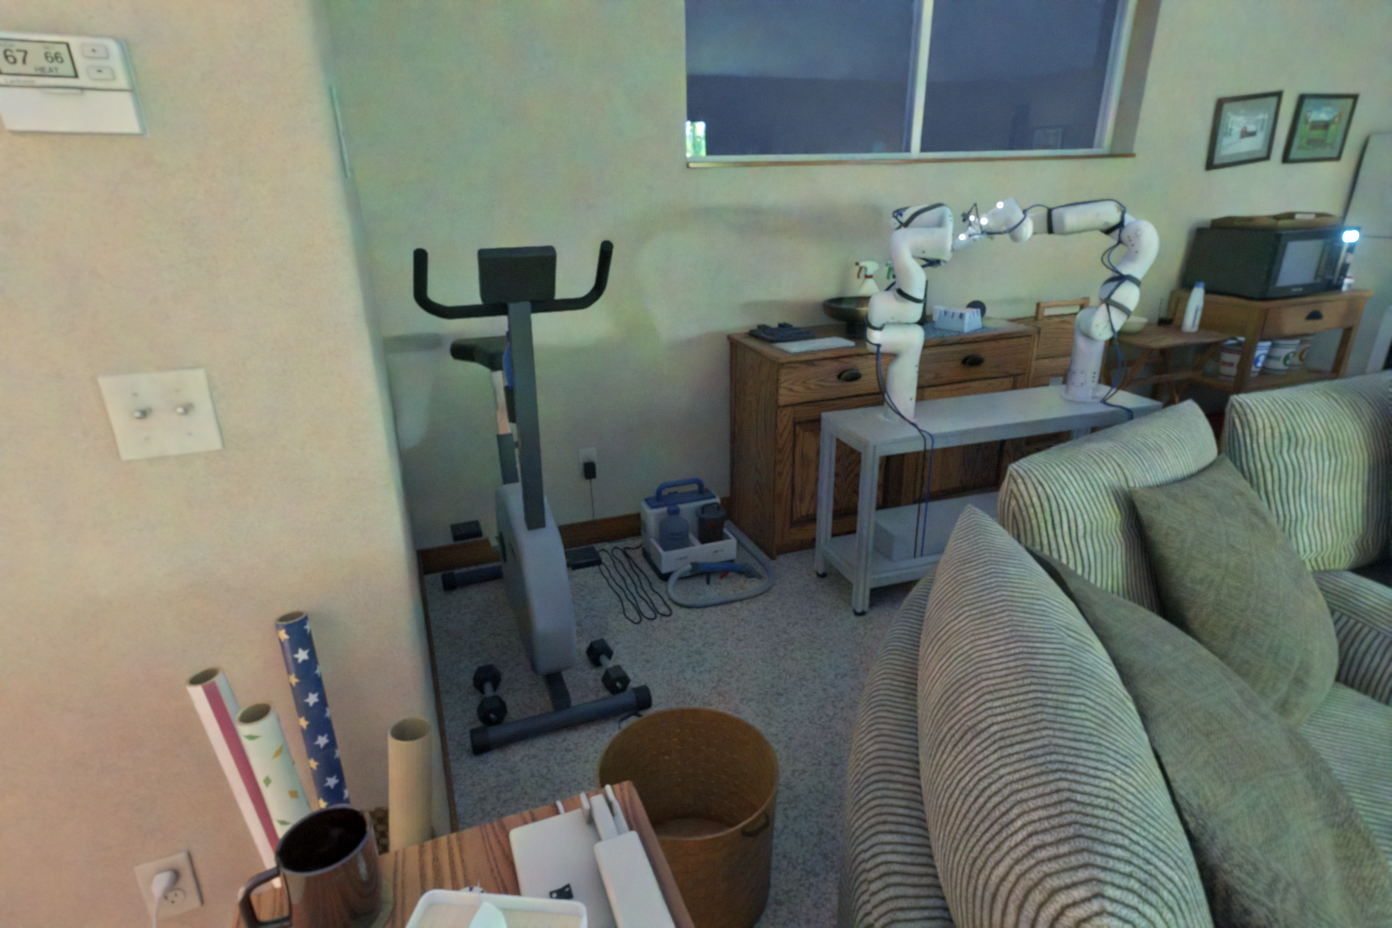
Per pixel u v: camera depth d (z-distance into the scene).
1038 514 1.362
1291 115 3.745
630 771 1.688
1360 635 1.522
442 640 2.497
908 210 2.369
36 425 0.990
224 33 0.931
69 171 0.922
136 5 0.897
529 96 2.517
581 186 2.664
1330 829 0.957
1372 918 0.914
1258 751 0.929
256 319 1.037
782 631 2.515
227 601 1.141
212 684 1.006
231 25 0.931
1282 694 1.322
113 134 0.921
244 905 0.707
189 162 0.958
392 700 1.288
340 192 1.032
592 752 2.008
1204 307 3.690
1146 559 1.433
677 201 2.802
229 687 1.032
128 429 1.022
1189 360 4.049
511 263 1.701
